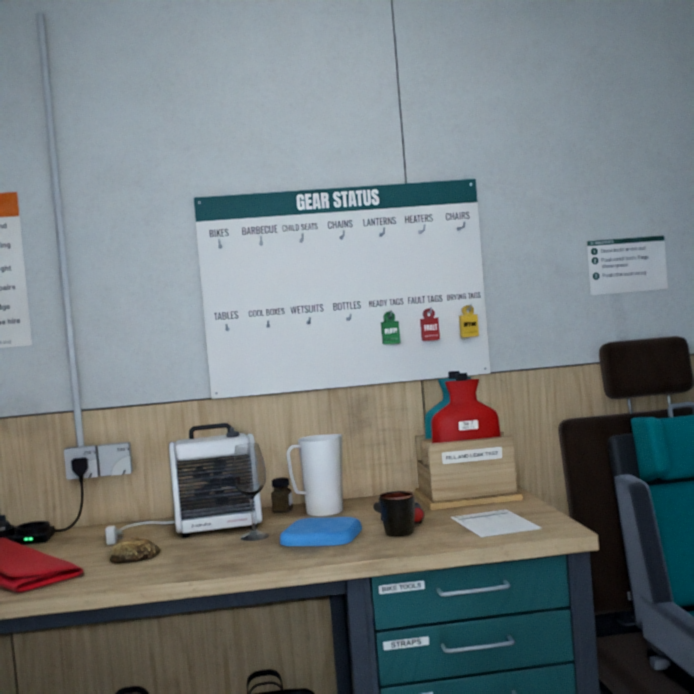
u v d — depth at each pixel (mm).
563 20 2535
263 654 2490
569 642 1948
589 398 2577
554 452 2570
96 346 2412
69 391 2407
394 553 1902
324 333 2470
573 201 2554
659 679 2145
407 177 2496
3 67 2362
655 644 2122
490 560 1894
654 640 2124
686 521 2257
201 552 2042
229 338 2440
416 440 2448
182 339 2438
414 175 2499
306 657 2504
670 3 2570
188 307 2437
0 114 2365
